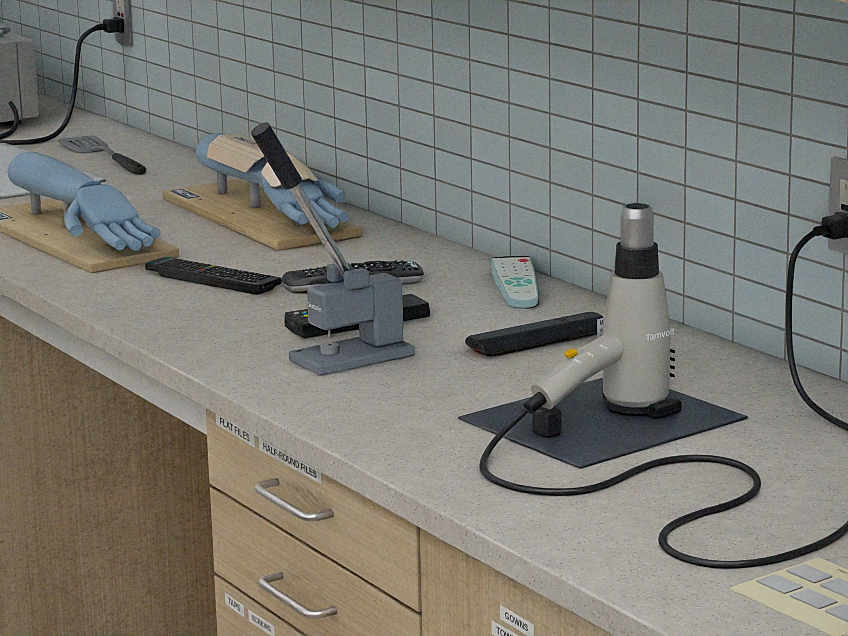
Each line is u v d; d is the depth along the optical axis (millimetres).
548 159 3138
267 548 2724
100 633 3842
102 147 4030
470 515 2297
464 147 3316
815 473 2394
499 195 3259
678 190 2901
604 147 3021
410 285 3155
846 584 2097
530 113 3155
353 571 2546
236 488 2769
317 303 2772
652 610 2058
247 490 2743
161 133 4191
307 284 3122
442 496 2351
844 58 2596
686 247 2908
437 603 2396
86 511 3771
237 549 2797
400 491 2372
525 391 2685
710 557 2176
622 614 2060
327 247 2765
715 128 2816
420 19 3357
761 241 2779
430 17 3332
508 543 2222
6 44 4263
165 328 2975
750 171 2773
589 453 2458
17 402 3652
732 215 2817
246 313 3036
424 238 3412
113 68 4323
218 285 3161
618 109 2980
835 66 2611
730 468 2414
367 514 2494
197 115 4050
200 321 3003
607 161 3021
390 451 2490
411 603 2444
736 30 2749
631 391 2559
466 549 2276
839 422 2531
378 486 2410
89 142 4128
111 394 3745
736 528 2247
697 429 2527
